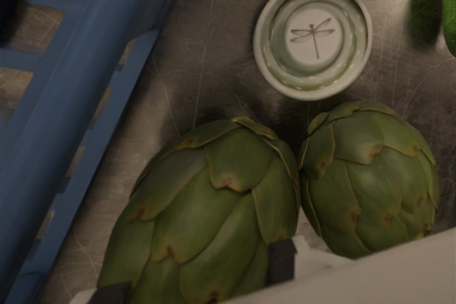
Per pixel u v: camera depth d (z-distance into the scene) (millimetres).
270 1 195
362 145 171
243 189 133
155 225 119
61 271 164
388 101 271
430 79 295
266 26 200
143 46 168
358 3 228
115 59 103
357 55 235
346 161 170
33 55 146
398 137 179
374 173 162
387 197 155
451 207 313
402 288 74
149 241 116
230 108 205
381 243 152
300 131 230
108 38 97
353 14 235
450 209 313
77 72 93
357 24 237
